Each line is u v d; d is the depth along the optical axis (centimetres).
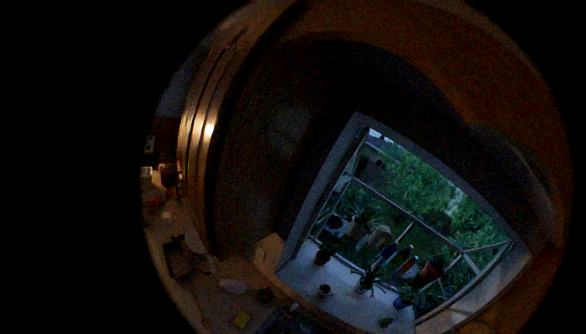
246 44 10.1
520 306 18.8
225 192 21.1
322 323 56.3
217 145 16.5
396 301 78.0
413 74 23.8
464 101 8.2
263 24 8.9
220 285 38.3
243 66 11.4
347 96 38.9
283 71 17.1
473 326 33.6
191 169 19.3
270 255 58.2
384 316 66.2
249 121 18.5
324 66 23.8
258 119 20.0
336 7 8.2
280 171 36.3
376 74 31.9
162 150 73.1
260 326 35.6
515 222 30.1
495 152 27.0
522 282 26.4
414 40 7.9
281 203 46.6
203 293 28.0
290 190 47.7
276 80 17.5
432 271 65.8
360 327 53.0
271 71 15.2
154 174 33.9
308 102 28.8
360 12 8.0
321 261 80.1
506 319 20.6
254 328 32.8
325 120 40.4
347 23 8.8
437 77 8.9
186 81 69.5
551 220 16.9
